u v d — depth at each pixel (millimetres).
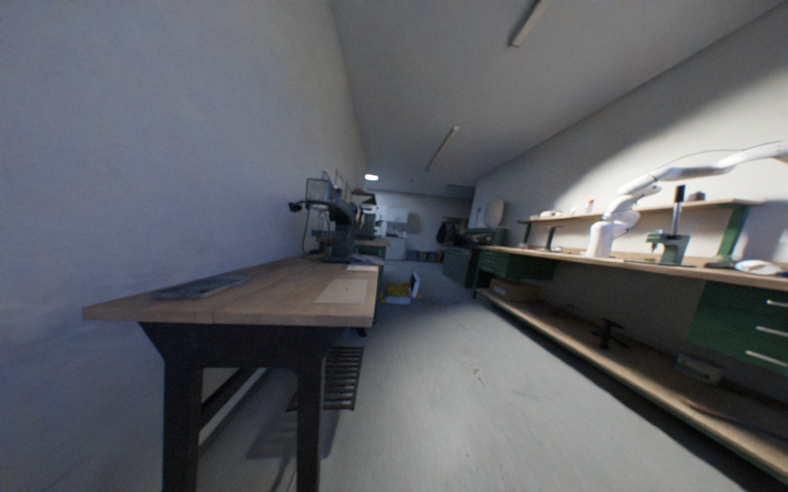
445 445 550
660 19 874
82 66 227
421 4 890
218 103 403
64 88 217
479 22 944
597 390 816
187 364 279
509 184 2408
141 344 322
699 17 856
